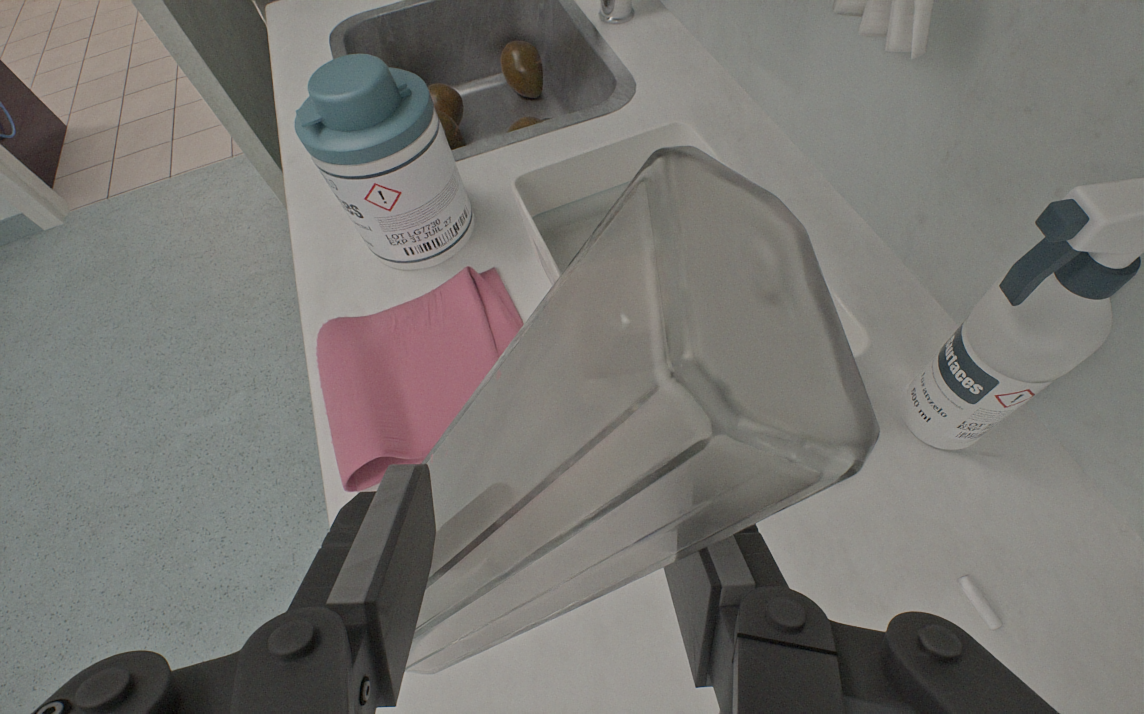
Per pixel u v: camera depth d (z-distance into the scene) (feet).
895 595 1.320
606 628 1.327
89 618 4.175
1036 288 1.044
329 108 1.471
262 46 4.981
